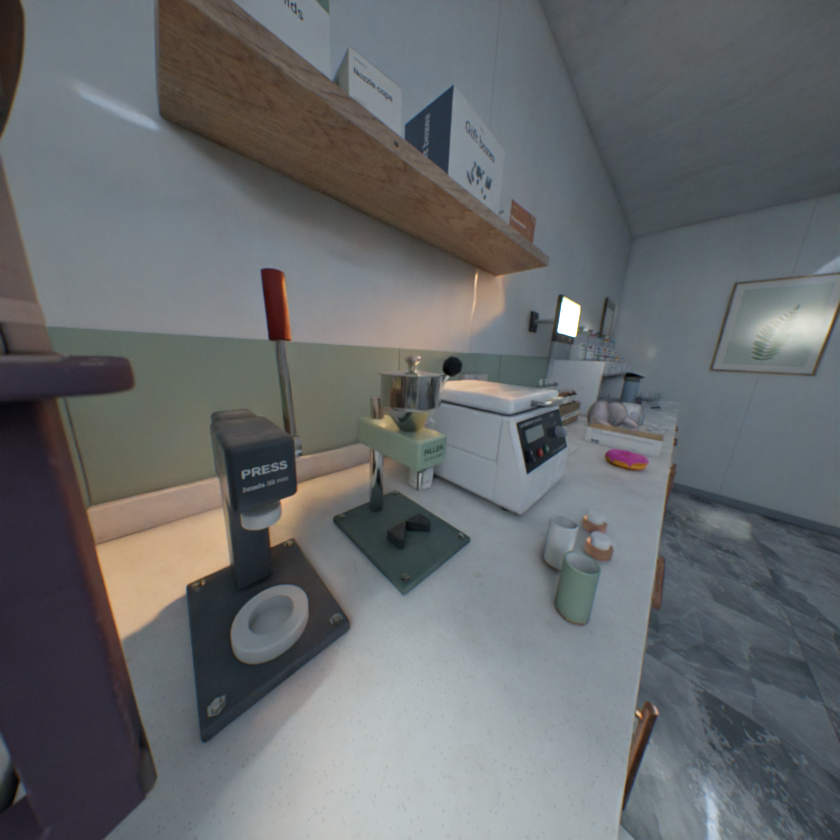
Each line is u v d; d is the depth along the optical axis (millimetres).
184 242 408
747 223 2052
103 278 360
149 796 178
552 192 1220
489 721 222
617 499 594
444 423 604
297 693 234
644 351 2582
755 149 1457
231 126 377
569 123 1210
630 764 304
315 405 603
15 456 71
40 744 84
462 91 736
